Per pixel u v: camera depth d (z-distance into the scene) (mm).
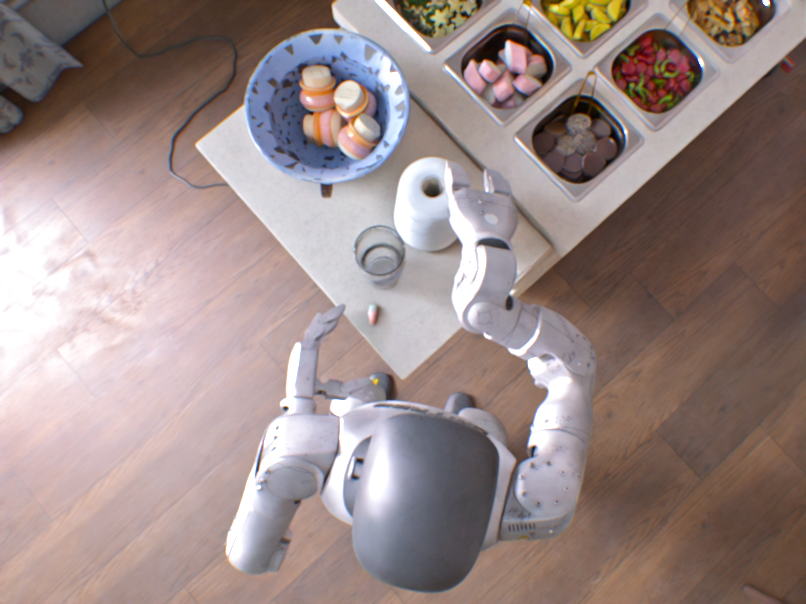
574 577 1705
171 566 1696
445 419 495
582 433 704
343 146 994
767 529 1731
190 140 1889
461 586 1698
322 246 1042
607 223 1865
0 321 1796
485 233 722
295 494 666
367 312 1025
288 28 1952
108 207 1853
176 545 1705
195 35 1944
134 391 1769
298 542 1711
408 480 463
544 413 723
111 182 1865
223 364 1785
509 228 751
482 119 1061
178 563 1698
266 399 1771
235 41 1942
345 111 1012
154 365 1782
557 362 753
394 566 462
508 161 1049
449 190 801
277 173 1061
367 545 471
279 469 645
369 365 1789
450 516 457
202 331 1799
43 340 1789
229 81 1914
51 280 1816
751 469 1757
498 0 1095
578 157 1077
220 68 1927
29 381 1770
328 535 1715
